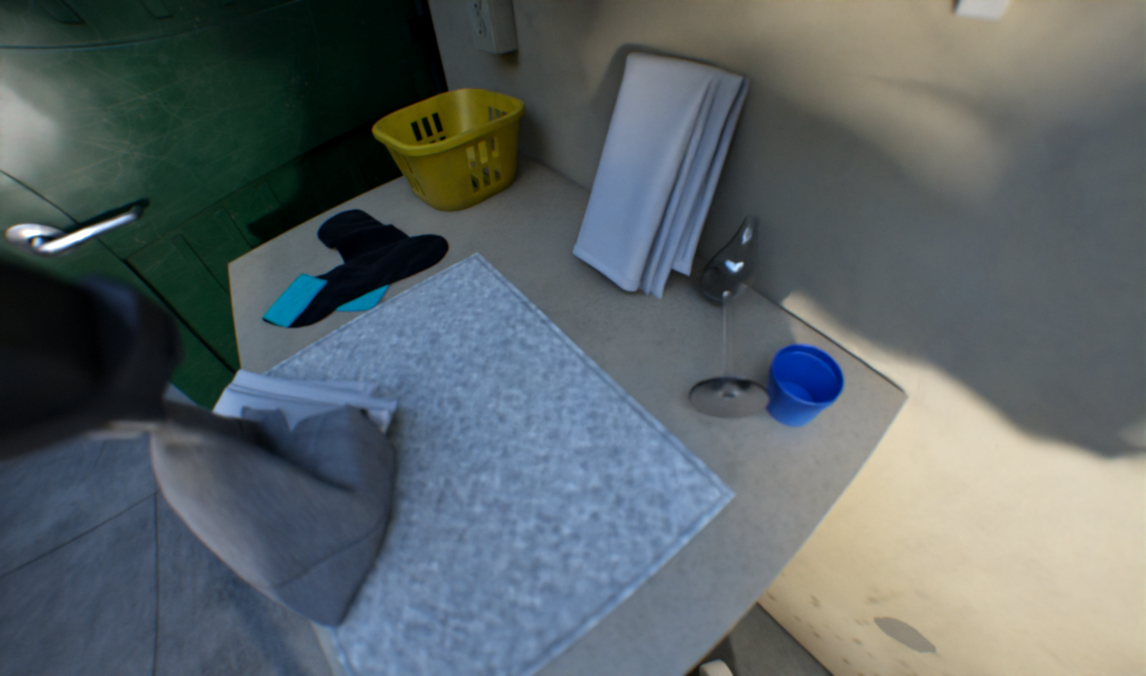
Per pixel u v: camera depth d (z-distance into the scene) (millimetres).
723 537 295
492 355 417
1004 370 272
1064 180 191
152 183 525
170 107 499
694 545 293
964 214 249
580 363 404
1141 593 261
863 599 584
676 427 358
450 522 309
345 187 828
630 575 278
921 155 255
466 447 352
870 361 385
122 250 529
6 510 1172
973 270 262
